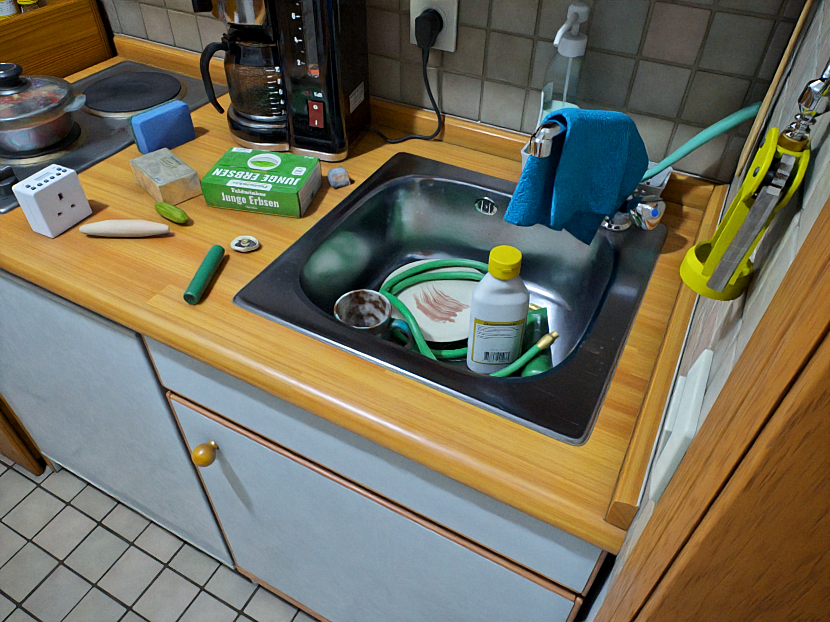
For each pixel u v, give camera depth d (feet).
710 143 2.874
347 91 3.124
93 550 4.587
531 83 3.109
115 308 2.461
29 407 4.155
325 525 2.898
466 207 3.231
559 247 3.087
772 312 0.730
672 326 2.231
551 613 2.343
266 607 4.304
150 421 3.180
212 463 3.119
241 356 2.257
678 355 2.111
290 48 2.927
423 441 1.999
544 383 2.170
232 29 3.143
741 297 1.247
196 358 2.347
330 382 2.168
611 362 2.244
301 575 3.540
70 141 3.338
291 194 2.816
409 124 3.532
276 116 3.267
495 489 1.910
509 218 2.381
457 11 3.051
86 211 2.874
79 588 4.381
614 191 2.488
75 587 4.385
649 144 3.012
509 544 2.177
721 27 2.572
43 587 4.382
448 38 3.140
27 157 3.218
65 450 4.399
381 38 3.358
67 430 4.050
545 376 2.192
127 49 4.273
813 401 0.570
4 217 2.877
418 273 3.331
